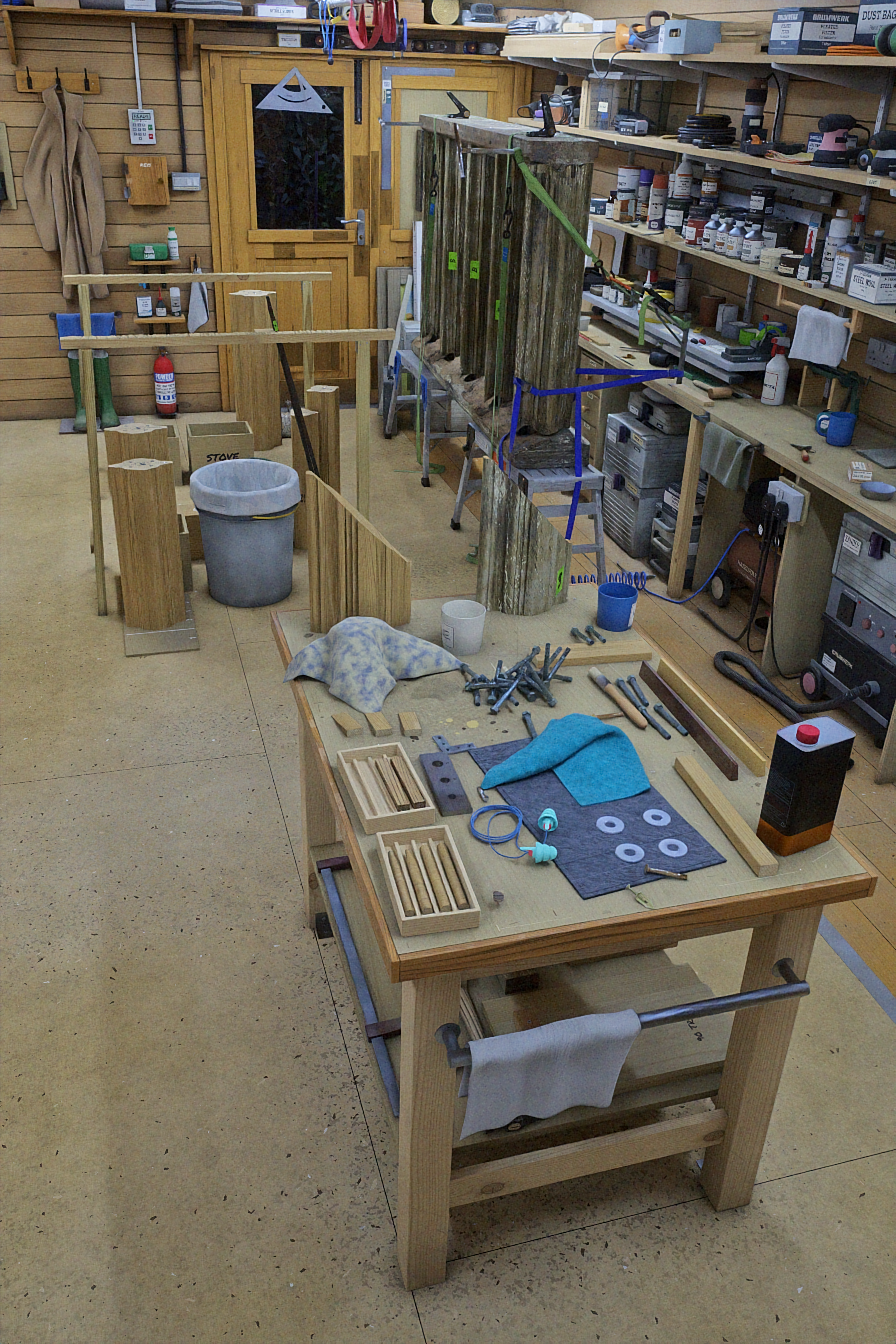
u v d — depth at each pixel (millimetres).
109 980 2537
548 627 2382
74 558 4616
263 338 4058
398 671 2153
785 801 1676
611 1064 1668
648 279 4791
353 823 1751
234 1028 2424
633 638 2349
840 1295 1939
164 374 6260
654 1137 1950
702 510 4435
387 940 1522
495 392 4369
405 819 1736
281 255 6243
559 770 1877
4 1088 2265
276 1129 2200
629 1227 2040
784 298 3812
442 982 1593
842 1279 1965
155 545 3909
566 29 5017
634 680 2164
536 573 2383
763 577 3935
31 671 3773
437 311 5604
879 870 2980
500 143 4076
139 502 3821
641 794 1839
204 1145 2163
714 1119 1976
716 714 2021
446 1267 1961
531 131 3963
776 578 4059
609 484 4948
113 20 5508
